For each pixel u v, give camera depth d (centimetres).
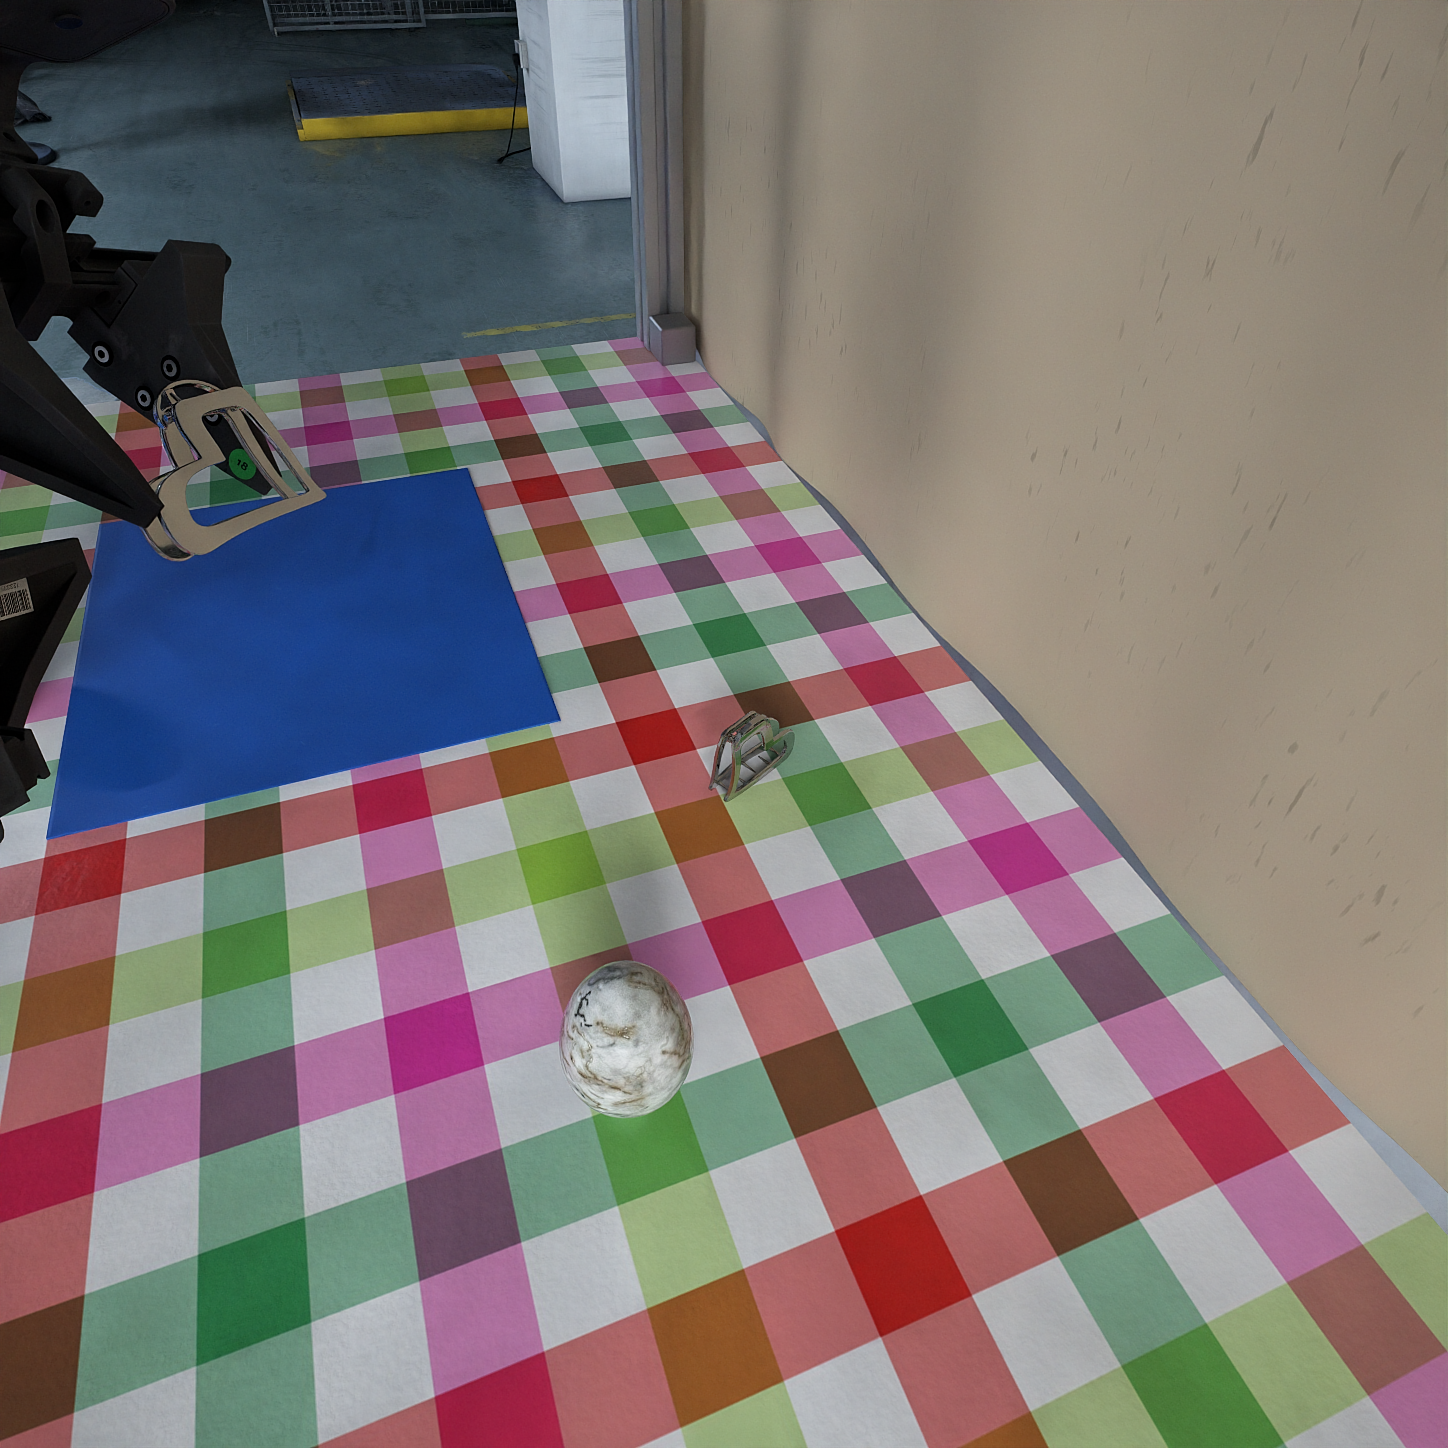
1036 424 50.7
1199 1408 33.0
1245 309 37.5
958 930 47.1
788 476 79.6
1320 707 37.7
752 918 47.4
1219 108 36.6
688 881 48.9
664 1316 34.7
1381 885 37.0
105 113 501.2
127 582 66.4
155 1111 39.7
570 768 54.6
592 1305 34.9
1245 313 37.5
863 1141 39.5
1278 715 39.7
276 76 580.2
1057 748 55.9
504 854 49.9
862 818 52.3
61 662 60.3
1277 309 36.2
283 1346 33.7
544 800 52.7
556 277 338.5
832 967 45.5
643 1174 38.3
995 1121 40.2
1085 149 42.9
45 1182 37.6
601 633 63.7
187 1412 32.3
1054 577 52.6
